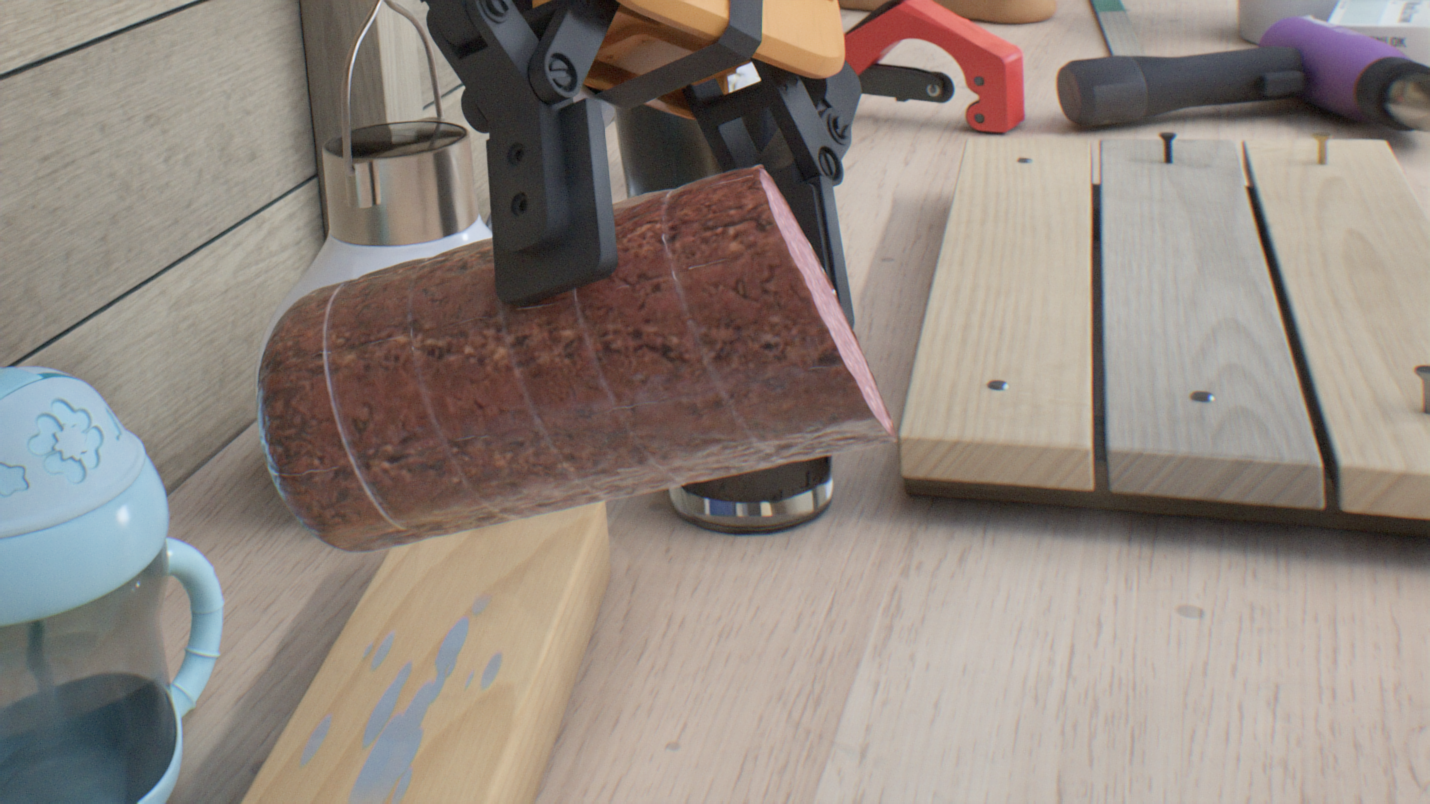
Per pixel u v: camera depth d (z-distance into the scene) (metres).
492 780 0.521
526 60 0.414
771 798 0.556
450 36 0.416
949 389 0.738
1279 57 1.214
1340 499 0.659
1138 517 0.706
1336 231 0.887
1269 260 0.894
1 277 0.778
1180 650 0.618
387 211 0.743
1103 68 1.209
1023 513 0.715
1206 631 0.629
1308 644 0.619
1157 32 1.490
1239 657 0.613
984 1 1.572
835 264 0.459
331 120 1.028
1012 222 0.933
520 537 0.657
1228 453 0.668
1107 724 0.581
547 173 0.406
